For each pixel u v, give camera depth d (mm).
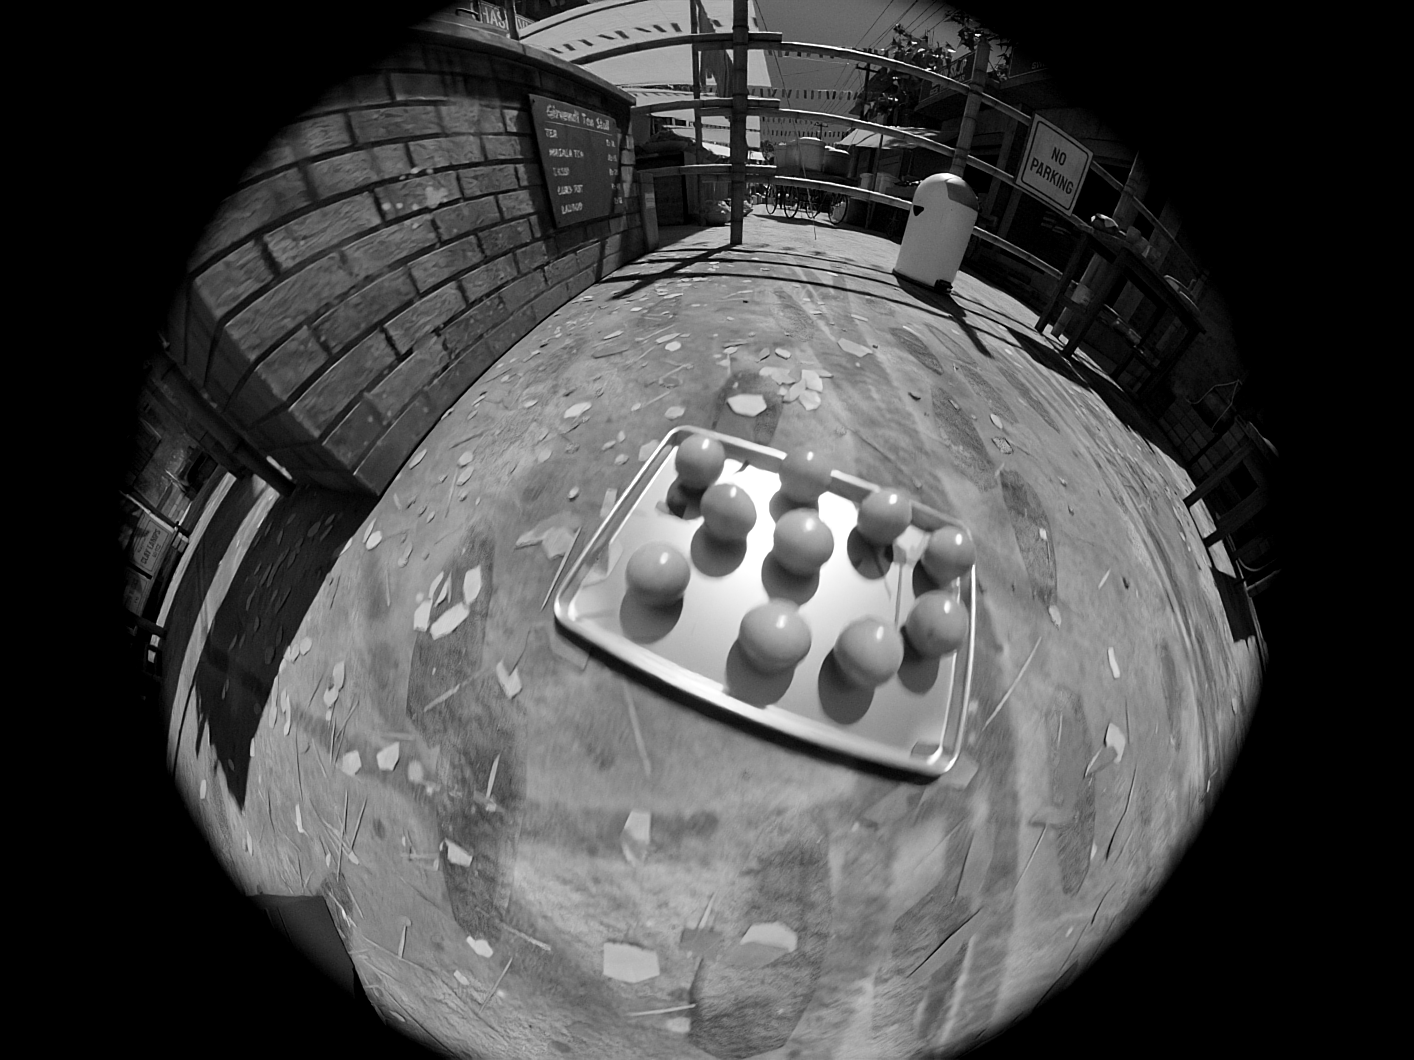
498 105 237
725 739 233
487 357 596
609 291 877
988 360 647
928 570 285
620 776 216
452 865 146
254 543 371
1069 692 201
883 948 103
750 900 151
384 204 197
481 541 345
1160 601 218
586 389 513
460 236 383
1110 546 298
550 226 621
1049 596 269
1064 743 171
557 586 313
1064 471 398
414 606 298
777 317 676
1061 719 186
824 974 97
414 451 466
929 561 280
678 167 1079
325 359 234
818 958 109
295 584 308
